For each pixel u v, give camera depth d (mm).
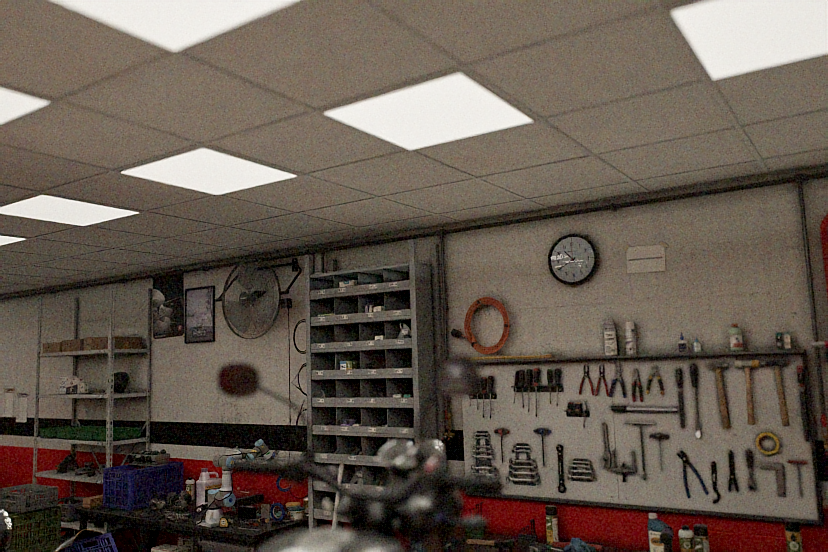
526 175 3476
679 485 3674
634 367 3853
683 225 3793
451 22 1885
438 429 4485
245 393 1798
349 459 4540
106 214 4002
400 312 4413
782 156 3273
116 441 5877
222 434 5640
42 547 5377
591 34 1981
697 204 3762
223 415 5652
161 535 5949
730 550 3535
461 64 2149
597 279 4032
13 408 7433
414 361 4321
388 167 3255
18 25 1825
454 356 1453
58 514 5502
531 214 4296
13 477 7320
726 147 3114
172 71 2136
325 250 5127
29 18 1791
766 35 2008
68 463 6374
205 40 1935
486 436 4311
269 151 2959
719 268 3674
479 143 2942
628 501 3811
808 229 3461
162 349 6146
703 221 3737
